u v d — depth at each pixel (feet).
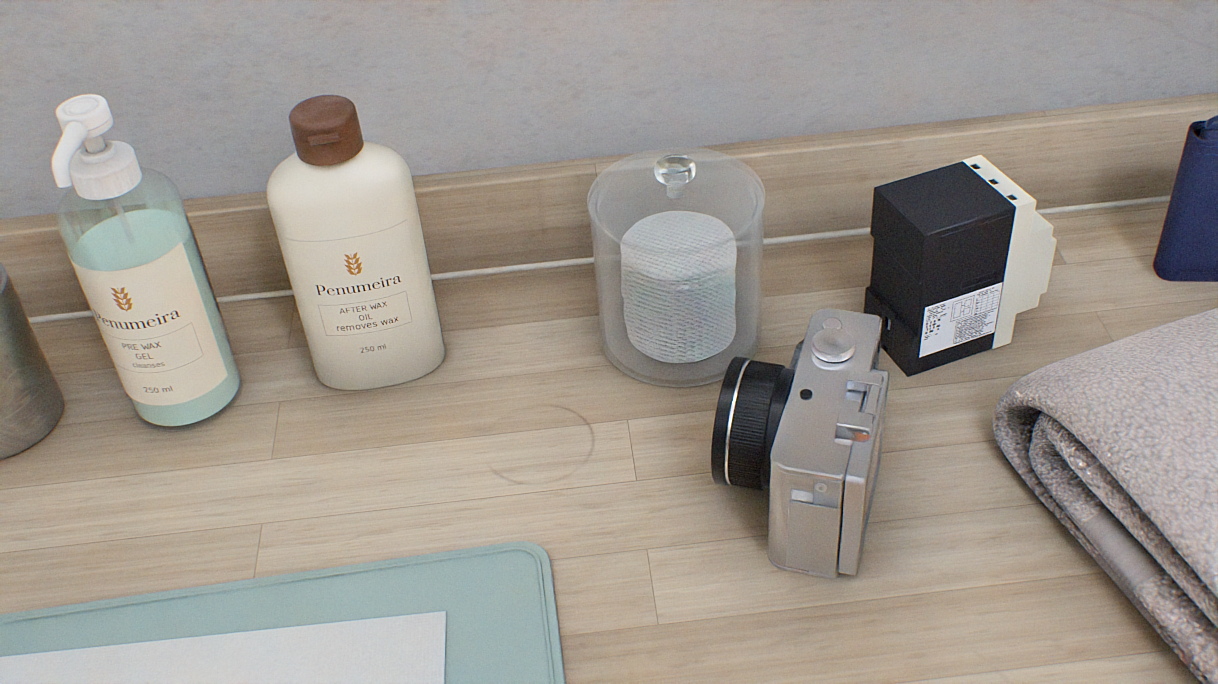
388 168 1.981
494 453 2.071
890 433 2.054
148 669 1.774
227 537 1.968
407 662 1.758
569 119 2.316
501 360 2.242
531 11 2.175
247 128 2.263
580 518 1.956
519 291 2.386
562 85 2.271
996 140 2.362
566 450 2.067
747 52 2.265
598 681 1.734
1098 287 2.298
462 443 2.092
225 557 1.937
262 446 2.114
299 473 2.062
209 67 2.182
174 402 2.108
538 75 2.254
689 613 1.810
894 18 2.252
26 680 1.772
